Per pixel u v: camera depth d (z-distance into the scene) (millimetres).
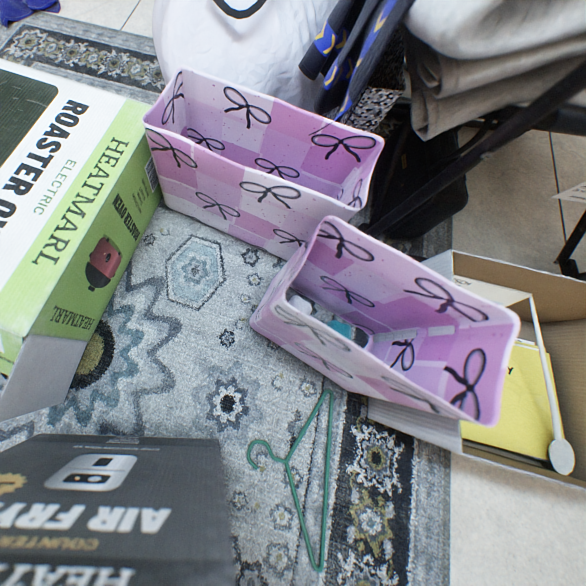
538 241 805
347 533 569
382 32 423
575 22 294
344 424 637
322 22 737
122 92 988
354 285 554
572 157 912
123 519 312
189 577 233
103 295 677
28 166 565
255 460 610
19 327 453
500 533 572
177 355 684
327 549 560
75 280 536
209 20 665
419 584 543
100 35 1093
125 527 298
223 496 369
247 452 610
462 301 411
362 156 572
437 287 416
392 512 582
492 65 343
